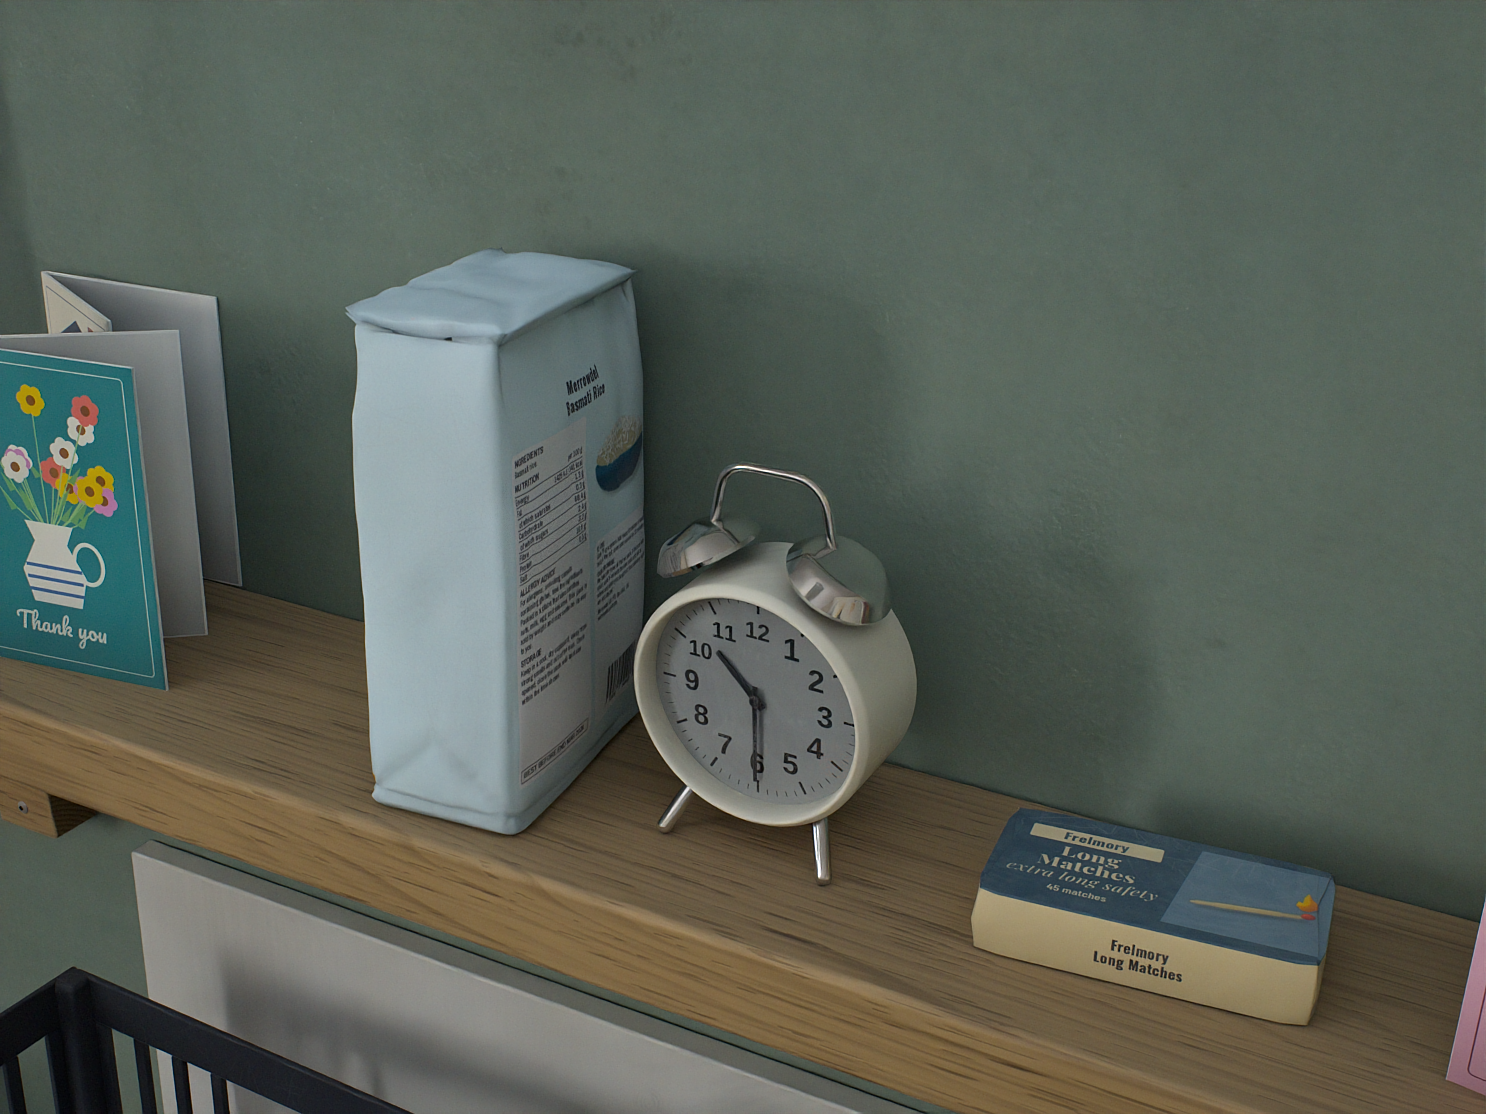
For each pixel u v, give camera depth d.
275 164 0.798
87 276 0.876
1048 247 0.646
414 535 0.646
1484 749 0.633
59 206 0.869
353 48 0.758
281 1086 0.874
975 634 0.713
